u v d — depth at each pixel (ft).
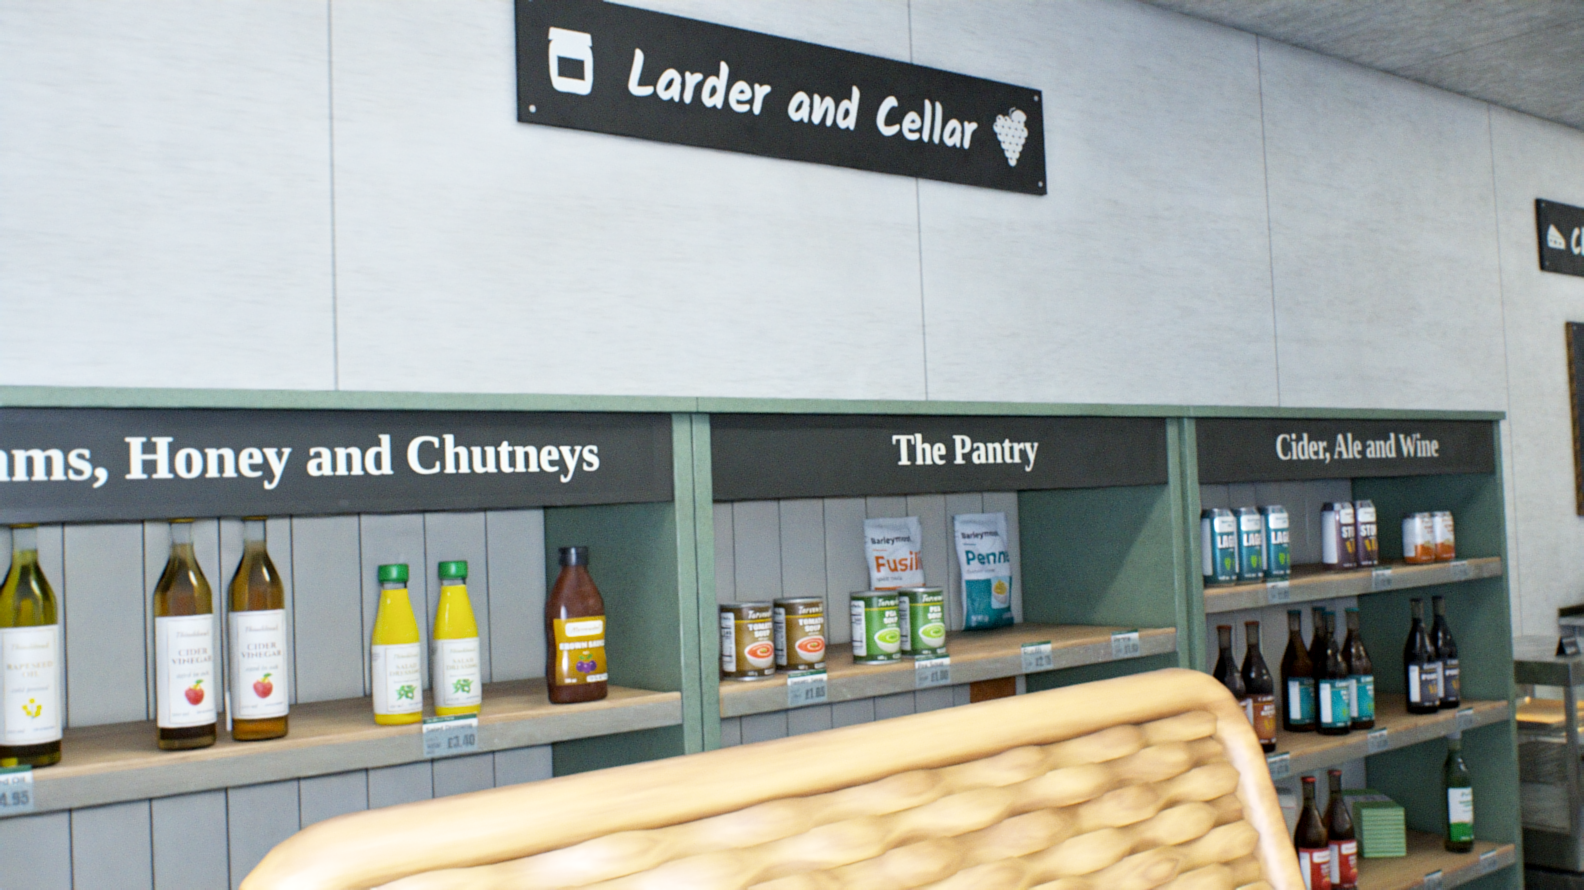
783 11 8.670
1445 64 12.577
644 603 6.687
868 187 8.993
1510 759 10.878
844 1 8.968
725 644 6.913
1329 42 11.856
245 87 6.702
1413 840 11.162
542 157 7.629
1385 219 12.619
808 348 8.631
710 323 8.215
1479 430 10.860
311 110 6.888
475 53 7.428
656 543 6.603
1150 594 8.690
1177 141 10.894
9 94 6.084
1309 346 11.784
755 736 8.167
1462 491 11.186
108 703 6.137
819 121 8.719
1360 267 12.324
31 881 5.908
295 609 6.651
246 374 6.631
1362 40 11.826
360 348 6.968
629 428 6.364
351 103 7.010
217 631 6.433
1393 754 11.645
